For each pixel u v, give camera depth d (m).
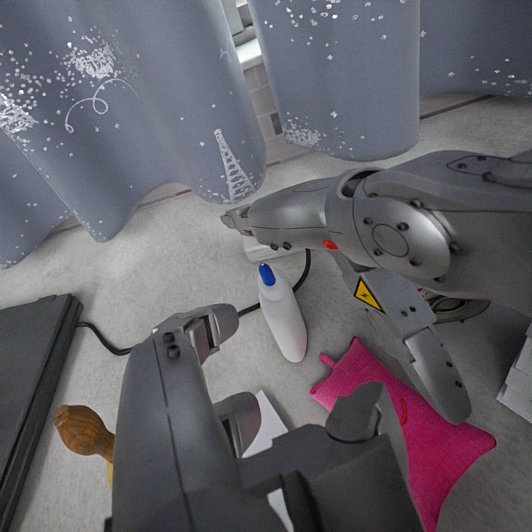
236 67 0.422
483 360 0.235
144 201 0.666
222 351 0.325
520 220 0.074
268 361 0.298
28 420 0.322
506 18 0.348
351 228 0.133
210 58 0.346
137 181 0.558
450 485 0.175
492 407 0.213
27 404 0.327
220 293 0.387
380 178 0.121
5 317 0.466
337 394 0.238
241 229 0.250
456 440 0.184
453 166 0.109
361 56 0.321
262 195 0.513
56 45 0.429
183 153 0.426
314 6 0.323
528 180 0.078
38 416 0.336
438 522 0.185
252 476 0.083
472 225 0.089
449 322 0.263
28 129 0.393
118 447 0.085
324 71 0.361
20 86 0.382
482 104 0.470
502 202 0.079
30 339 0.404
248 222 0.229
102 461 0.288
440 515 0.186
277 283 0.253
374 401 0.107
